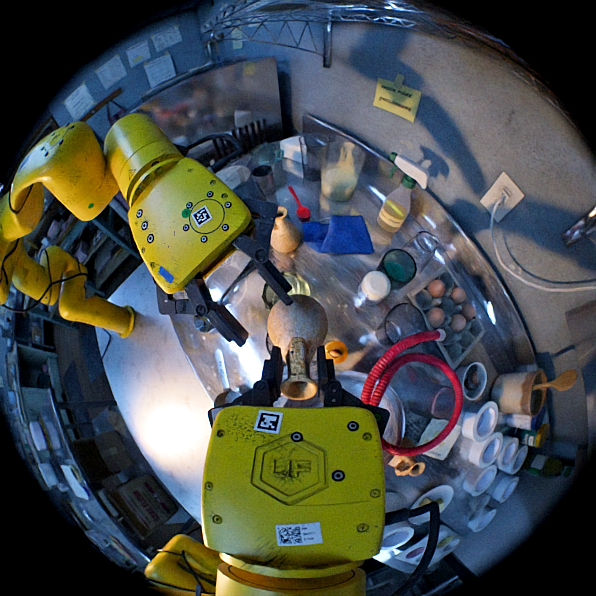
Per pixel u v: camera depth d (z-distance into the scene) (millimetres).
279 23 198
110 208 1172
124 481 678
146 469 765
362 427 99
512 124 120
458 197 385
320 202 546
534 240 232
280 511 56
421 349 425
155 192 126
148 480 678
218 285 477
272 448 88
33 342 772
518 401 258
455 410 278
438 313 389
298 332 205
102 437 662
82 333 1322
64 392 1071
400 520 55
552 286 219
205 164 644
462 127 234
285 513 56
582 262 109
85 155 67
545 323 265
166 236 135
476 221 376
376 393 289
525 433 268
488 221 340
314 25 179
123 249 1410
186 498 374
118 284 1478
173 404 483
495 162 225
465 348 393
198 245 143
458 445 342
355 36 176
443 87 183
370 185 570
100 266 1333
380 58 214
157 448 430
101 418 844
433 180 422
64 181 60
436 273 445
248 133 628
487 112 150
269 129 662
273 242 460
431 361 339
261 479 72
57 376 1077
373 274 413
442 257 495
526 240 255
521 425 270
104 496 611
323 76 388
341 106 465
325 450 88
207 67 321
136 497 472
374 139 486
